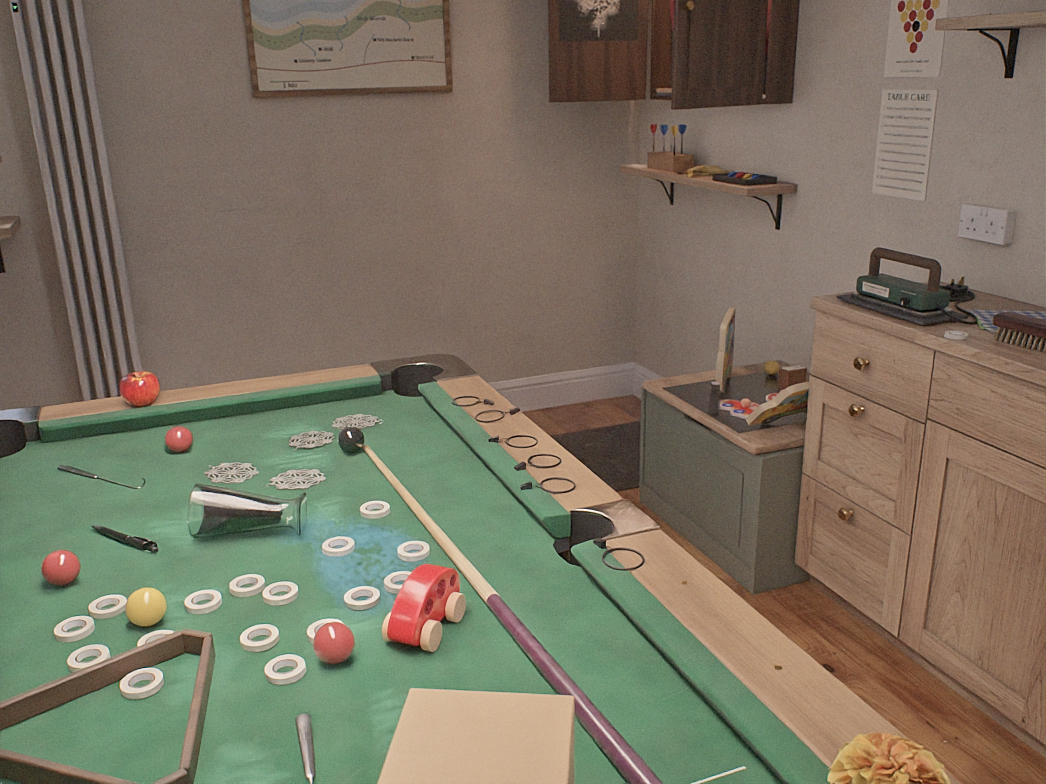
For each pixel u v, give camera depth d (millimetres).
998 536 2043
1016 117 2324
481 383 2013
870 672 2379
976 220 2437
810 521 2644
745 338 3544
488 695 898
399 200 3763
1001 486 2016
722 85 2931
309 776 949
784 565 2749
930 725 2184
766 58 3170
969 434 2067
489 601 1234
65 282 3271
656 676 1100
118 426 1879
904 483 2276
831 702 986
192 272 3552
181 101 3363
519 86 3806
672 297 4004
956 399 2088
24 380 3446
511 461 1610
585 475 1548
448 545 1379
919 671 2378
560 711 873
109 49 3232
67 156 3282
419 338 3971
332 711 1052
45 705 1060
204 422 1938
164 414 1897
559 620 1215
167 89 3335
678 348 4018
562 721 860
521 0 3706
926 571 2249
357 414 1955
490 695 898
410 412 1968
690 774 947
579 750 983
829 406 2509
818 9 2924
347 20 3480
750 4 2910
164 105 3347
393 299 3877
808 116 3037
